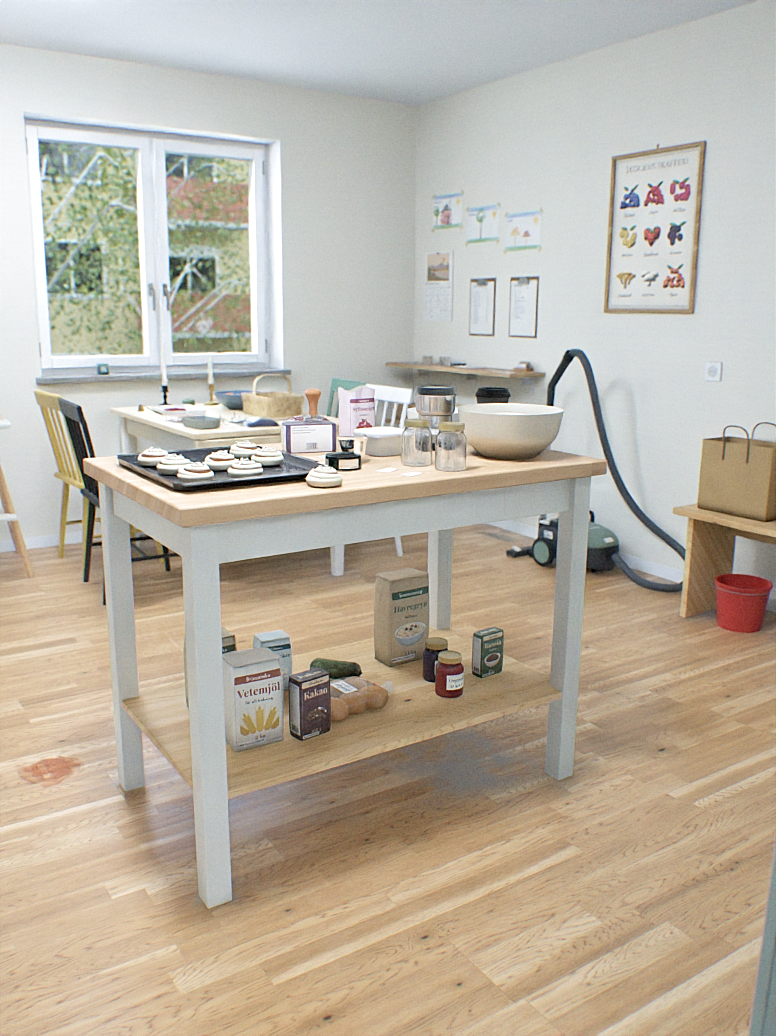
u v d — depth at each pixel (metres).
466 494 2.082
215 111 4.854
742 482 3.516
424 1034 1.561
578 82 4.416
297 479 1.941
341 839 2.152
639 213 4.197
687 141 3.932
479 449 2.258
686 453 4.144
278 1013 1.605
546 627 3.633
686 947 1.782
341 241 5.428
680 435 4.160
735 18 3.659
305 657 2.601
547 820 2.241
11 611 3.758
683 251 4.017
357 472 2.045
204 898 1.900
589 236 4.482
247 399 4.415
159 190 4.925
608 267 4.381
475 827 2.208
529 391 4.988
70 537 4.860
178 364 5.179
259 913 1.879
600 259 4.440
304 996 1.647
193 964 1.726
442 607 2.832
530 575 4.356
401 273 5.704
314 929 1.832
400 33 4.075
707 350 3.980
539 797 2.348
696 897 1.939
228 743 2.061
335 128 5.261
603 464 2.250
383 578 2.512
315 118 5.180
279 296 5.314
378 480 1.949
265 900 1.922
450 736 2.687
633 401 4.372
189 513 1.666
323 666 2.433
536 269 4.826
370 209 5.494
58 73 4.387
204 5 3.706
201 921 1.851
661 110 4.026
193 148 4.982
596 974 1.708
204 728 1.801
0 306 4.454
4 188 4.357
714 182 3.844
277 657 2.042
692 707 2.896
